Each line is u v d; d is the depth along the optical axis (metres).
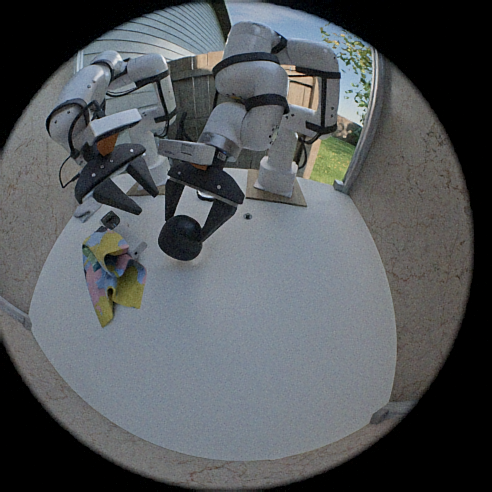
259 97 0.135
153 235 0.365
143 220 0.400
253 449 0.082
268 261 0.322
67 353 0.151
